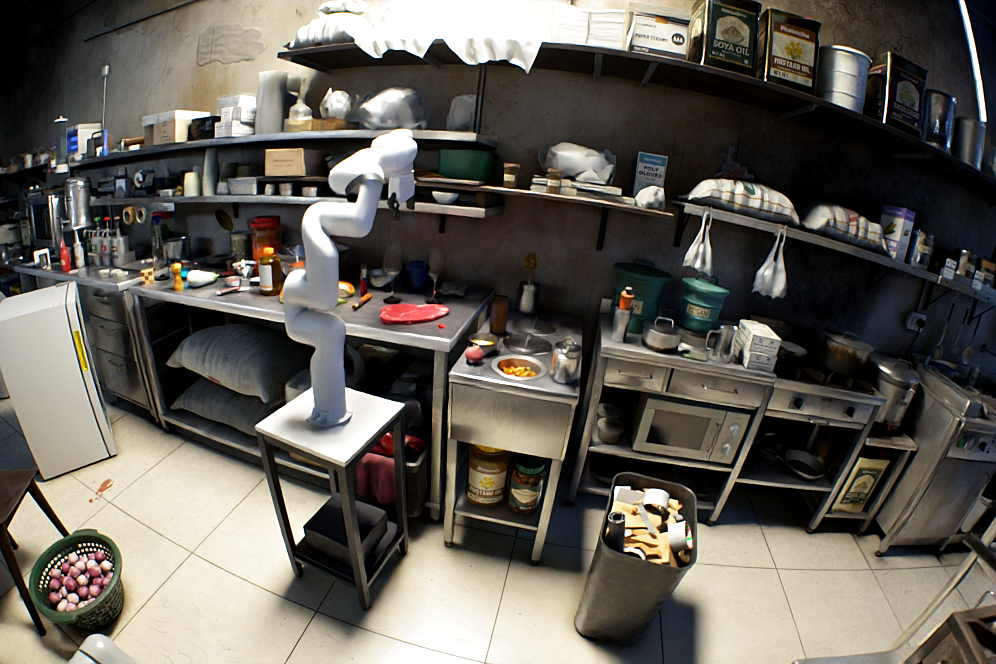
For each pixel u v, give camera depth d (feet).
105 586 3.055
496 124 5.746
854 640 3.755
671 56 4.139
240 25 5.614
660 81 4.924
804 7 4.130
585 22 4.349
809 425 6.476
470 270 6.640
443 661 3.786
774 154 5.114
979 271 4.241
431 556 5.139
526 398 4.262
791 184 5.210
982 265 4.173
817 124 4.716
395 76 5.688
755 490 6.832
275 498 3.923
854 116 3.778
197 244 7.433
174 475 5.503
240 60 5.880
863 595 4.420
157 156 6.830
